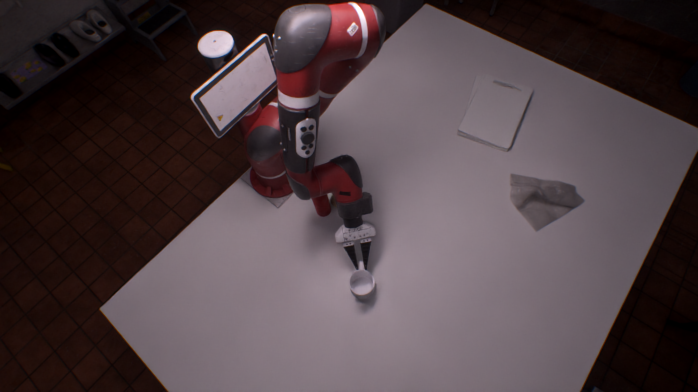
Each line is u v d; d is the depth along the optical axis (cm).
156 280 120.5
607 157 133.9
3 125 271.1
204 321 113.8
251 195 133.5
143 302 117.4
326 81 92.0
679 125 138.9
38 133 266.0
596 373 179.7
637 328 188.1
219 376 106.5
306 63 67.0
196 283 119.4
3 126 270.7
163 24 280.3
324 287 116.9
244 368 107.1
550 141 138.2
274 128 99.5
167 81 284.0
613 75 266.1
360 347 108.3
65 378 189.8
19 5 237.5
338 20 66.3
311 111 75.6
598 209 124.8
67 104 277.8
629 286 112.7
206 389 105.1
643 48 276.9
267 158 107.2
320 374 105.5
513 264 117.5
